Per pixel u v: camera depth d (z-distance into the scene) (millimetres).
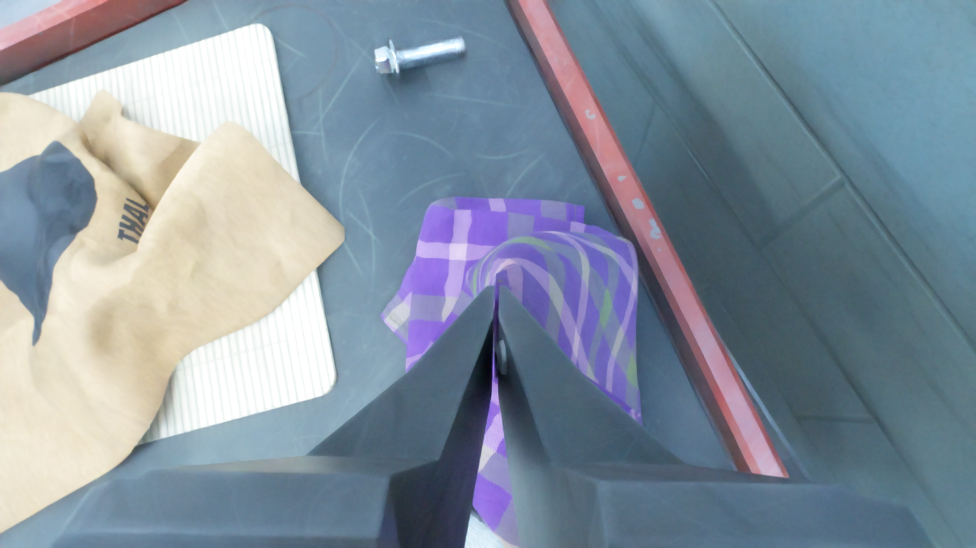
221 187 302
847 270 561
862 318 579
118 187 315
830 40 430
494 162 337
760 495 50
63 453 326
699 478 55
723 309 933
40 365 306
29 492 322
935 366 512
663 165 856
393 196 341
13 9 1497
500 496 292
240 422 325
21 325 344
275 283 321
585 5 817
